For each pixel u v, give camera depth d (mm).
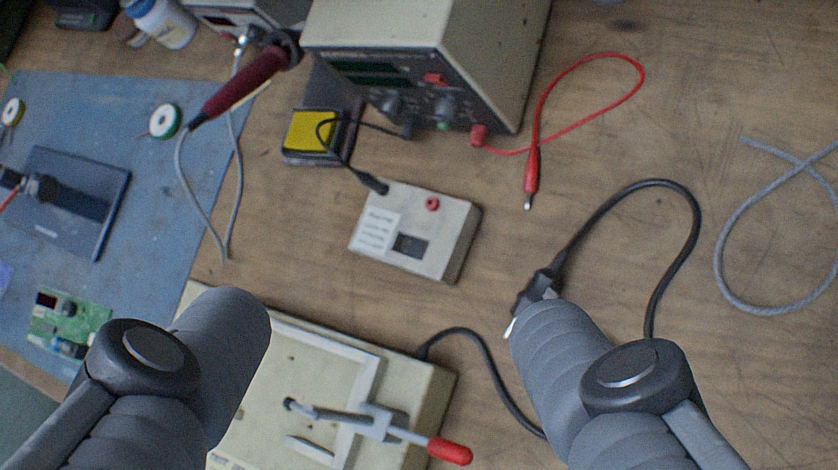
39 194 767
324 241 718
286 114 794
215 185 809
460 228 619
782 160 539
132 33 939
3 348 920
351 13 563
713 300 534
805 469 467
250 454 623
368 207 668
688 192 563
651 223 575
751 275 526
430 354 630
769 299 515
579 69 646
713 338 526
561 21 669
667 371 89
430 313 642
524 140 650
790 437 479
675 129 588
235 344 111
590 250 592
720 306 531
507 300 612
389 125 724
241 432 634
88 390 83
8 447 1942
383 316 662
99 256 870
